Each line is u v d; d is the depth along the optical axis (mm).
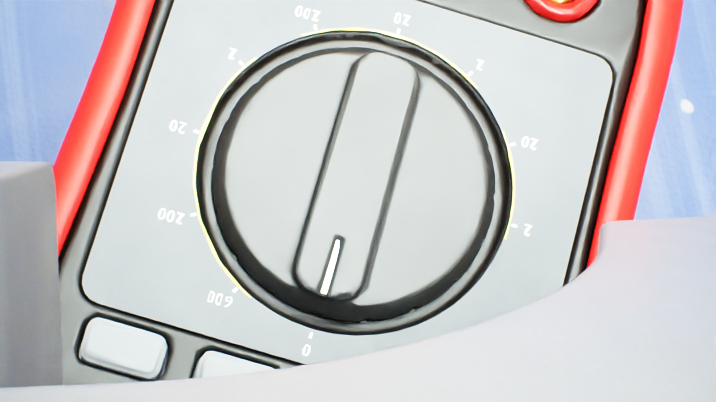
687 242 107
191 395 68
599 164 193
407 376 71
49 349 145
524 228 190
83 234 183
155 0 193
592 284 86
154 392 68
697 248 104
